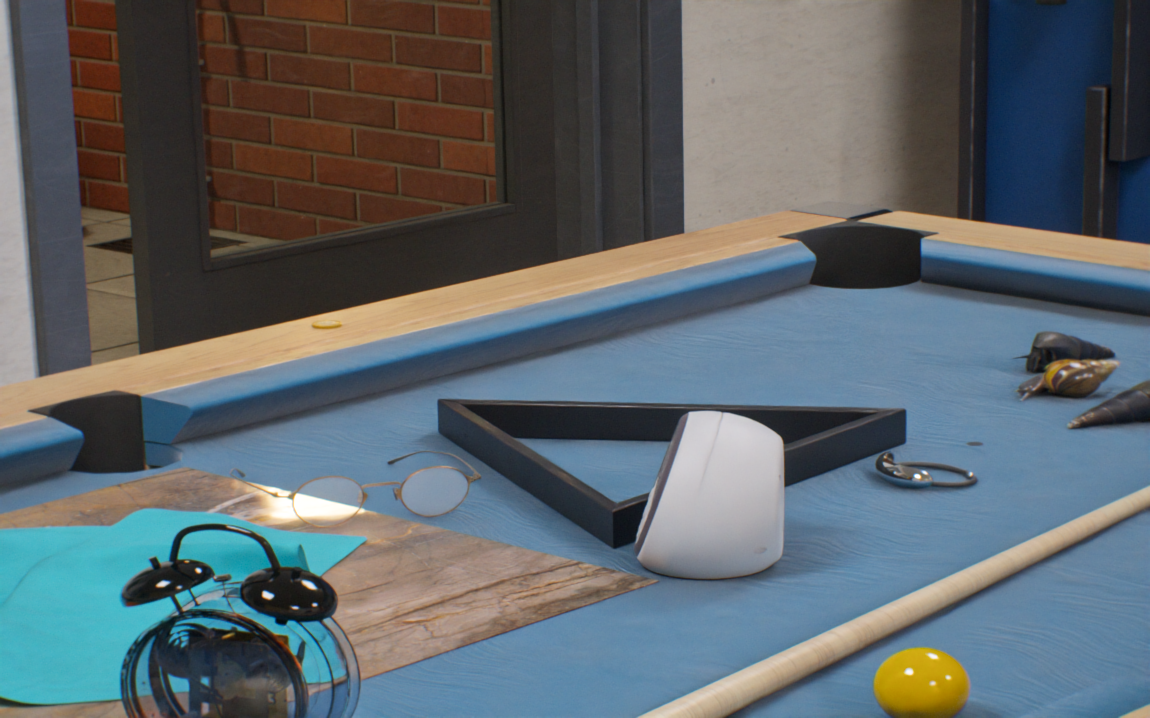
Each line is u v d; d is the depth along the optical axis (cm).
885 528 215.6
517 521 218.5
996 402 247.7
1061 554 209.4
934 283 288.6
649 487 226.1
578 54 443.0
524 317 263.3
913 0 478.2
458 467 232.0
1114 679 175.9
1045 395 249.6
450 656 191.4
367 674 188.1
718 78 450.5
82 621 197.1
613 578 205.4
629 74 439.6
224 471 231.9
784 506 221.0
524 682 186.7
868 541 212.8
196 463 234.1
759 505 202.0
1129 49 429.5
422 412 247.4
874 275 298.0
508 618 197.8
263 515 220.4
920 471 223.6
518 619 197.6
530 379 257.0
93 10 672.4
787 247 288.5
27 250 370.7
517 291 271.9
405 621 197.6
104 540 210.9
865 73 473.6
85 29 676.3
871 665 188.7
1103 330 270.6
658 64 438.7
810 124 467.0
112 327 579.6
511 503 222.7
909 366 259.3
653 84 438.8
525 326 261.1
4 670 187.4
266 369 246.8
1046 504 220.6
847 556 209.6
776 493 202.6
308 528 217.2
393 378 253.0
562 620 197.7
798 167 467.0
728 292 279.5
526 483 225.1
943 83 487.5
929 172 489.6
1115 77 431.5
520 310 265.4
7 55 363.1
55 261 372.0
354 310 265.7
